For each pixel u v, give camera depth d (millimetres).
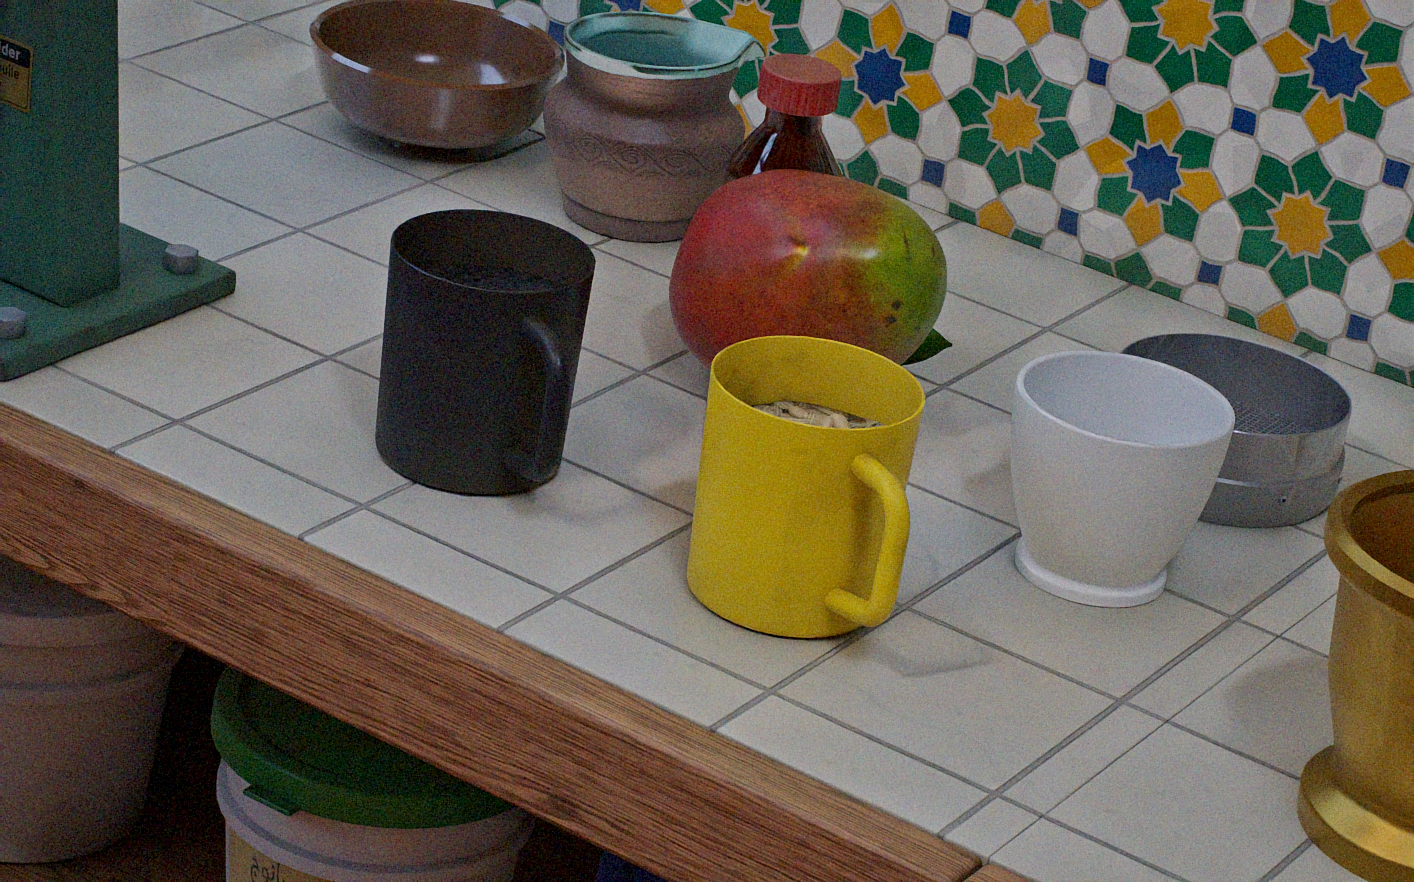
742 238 1585
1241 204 1777
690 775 1345
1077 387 1535
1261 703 1445
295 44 1966
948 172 1865
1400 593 1278
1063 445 1464
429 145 1822
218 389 1569
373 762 1708
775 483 1406
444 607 1425
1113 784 1371
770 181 1600
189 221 1729
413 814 1683
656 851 1364
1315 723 1436
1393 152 1724
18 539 1512
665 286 1739
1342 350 1769
